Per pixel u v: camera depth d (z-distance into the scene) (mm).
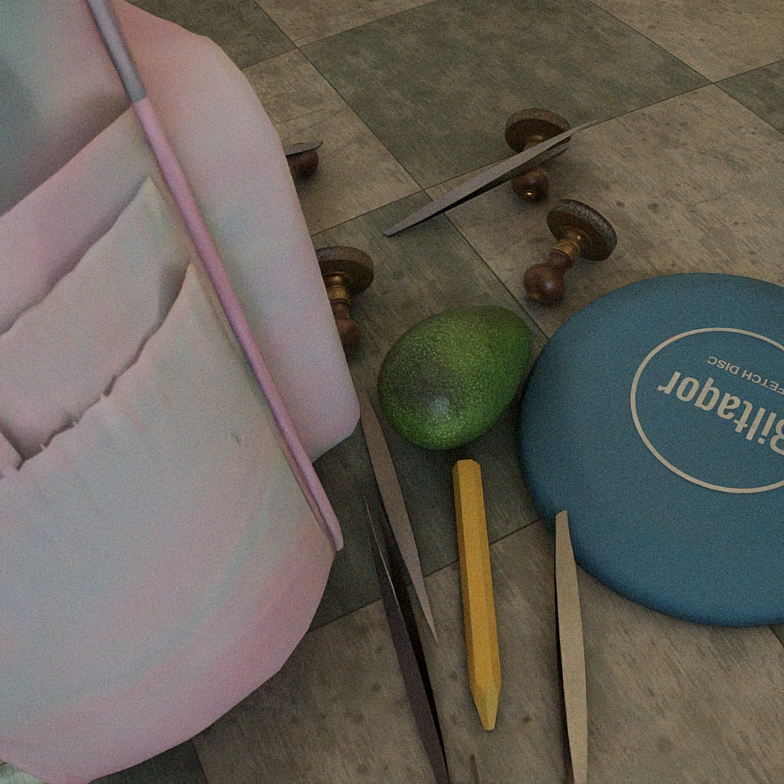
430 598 344
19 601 183
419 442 356
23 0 138
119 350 173
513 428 389
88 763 247
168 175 187
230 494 221
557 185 489
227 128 219
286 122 572
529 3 635
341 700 323
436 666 326
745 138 495
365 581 353
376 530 367
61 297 159
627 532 326
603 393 365
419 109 558
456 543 358
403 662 323
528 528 357
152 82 216
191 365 198
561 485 347
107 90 163
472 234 472
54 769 252
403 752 306
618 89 543
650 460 341
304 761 309
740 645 310
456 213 485
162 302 184
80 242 170
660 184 478
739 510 320
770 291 390
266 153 227
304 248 260
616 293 408
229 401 217
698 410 351
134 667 219
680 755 288
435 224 482
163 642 221
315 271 270
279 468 251
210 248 206
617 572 323
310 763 308
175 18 716
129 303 174
